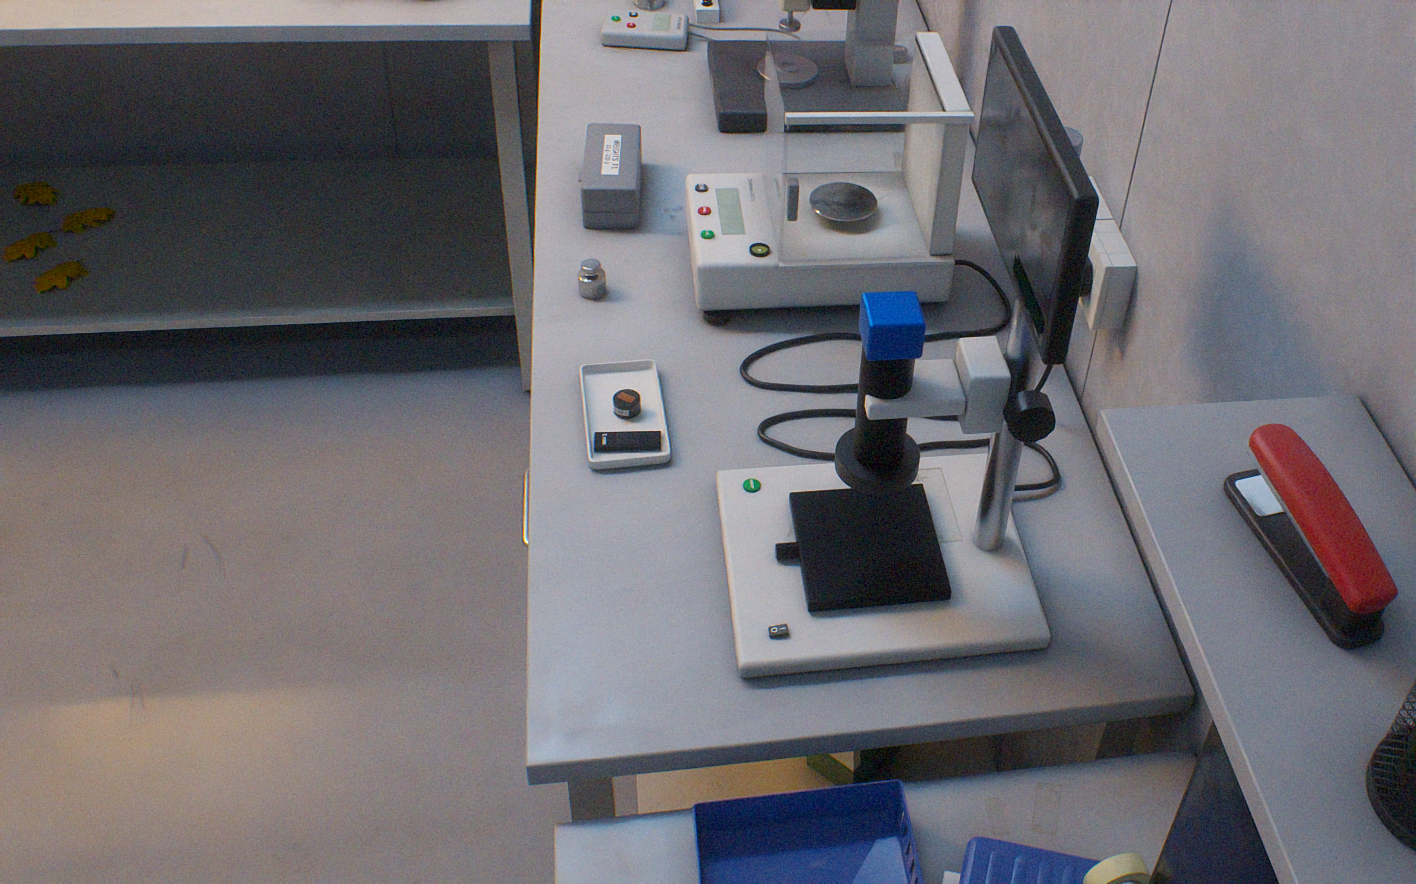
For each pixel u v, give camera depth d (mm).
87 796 1964
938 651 1340
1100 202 1553
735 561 1385
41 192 2716
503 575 2373
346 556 2359
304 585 2302
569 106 2022
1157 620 1424
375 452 2549
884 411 1257
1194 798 1032
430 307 2613
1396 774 735
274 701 2128
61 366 2609
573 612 1339
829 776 1948
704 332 1677
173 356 2669
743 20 2286
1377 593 823
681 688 1289
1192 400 1346
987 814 1287
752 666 1295
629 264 1758
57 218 2675
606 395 1569
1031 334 1146
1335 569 833
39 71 2698
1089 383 1640
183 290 2562
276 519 2399
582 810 1317
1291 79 1116
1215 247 1276
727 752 1254
